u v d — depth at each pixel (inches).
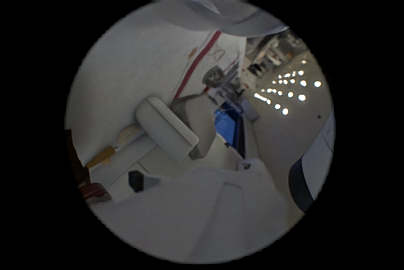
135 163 10.94
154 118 7.85
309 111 27.66
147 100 8.10
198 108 15.87
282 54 98.17
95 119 3.95
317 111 22.05
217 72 14.34
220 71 14.51
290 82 63.10
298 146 24.80
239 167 24.31
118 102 5.24
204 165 18.95
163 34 3.64
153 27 2.75
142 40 3.07
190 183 2.12
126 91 5.25
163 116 8.23
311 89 30.43
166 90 10.10
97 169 6.32
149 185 2.43
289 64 91.85
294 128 33.92
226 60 15.96
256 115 79.25
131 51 3.16
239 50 14.63
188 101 13.30
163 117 8.20
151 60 4.94
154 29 2.91
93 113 3.54
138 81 5.58
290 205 13.02
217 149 25.14
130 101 6.41
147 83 6.61
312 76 31.66
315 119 22.10
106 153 6.39
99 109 3.89
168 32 3.72
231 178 2.66
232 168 24.04
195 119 14.64
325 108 17.22
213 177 2.77
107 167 7.47
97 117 4.05
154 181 2.48
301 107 35.20
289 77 70.64
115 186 7.20
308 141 21.89
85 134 3.52
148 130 8.16
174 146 7.91
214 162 21.31
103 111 4.33
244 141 44.82
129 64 3.78
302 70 48.41
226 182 2.46
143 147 12.75
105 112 4.56
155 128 7.82
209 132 19.67
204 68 12.64
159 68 6.28
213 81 15.44
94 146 4.96
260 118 76.26
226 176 2.84
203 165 18.79
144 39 3.10
